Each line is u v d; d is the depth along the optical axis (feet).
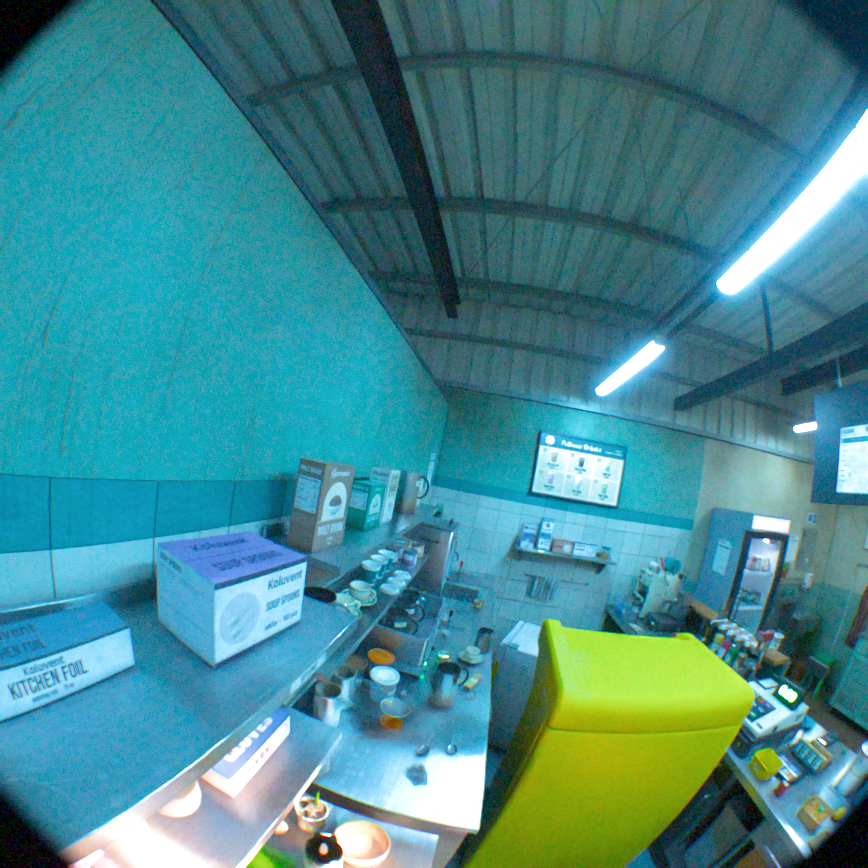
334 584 3.823
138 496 1.293
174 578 1.131
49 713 0.293
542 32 2.042
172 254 1.214
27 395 0.643
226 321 1.731
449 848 1.701
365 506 3.459
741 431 8.590
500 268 8.420
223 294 1.647
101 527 1.059
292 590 1.570
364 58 2.394
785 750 1.375
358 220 7.268
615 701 2.413
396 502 4.994
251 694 0.967
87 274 0.799
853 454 2.261
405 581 4.764
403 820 1.841
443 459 10.105
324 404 3.134
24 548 0.616
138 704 0.620
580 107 3.149
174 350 1.407
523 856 2.032
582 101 3.026
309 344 2.682
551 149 4.257
